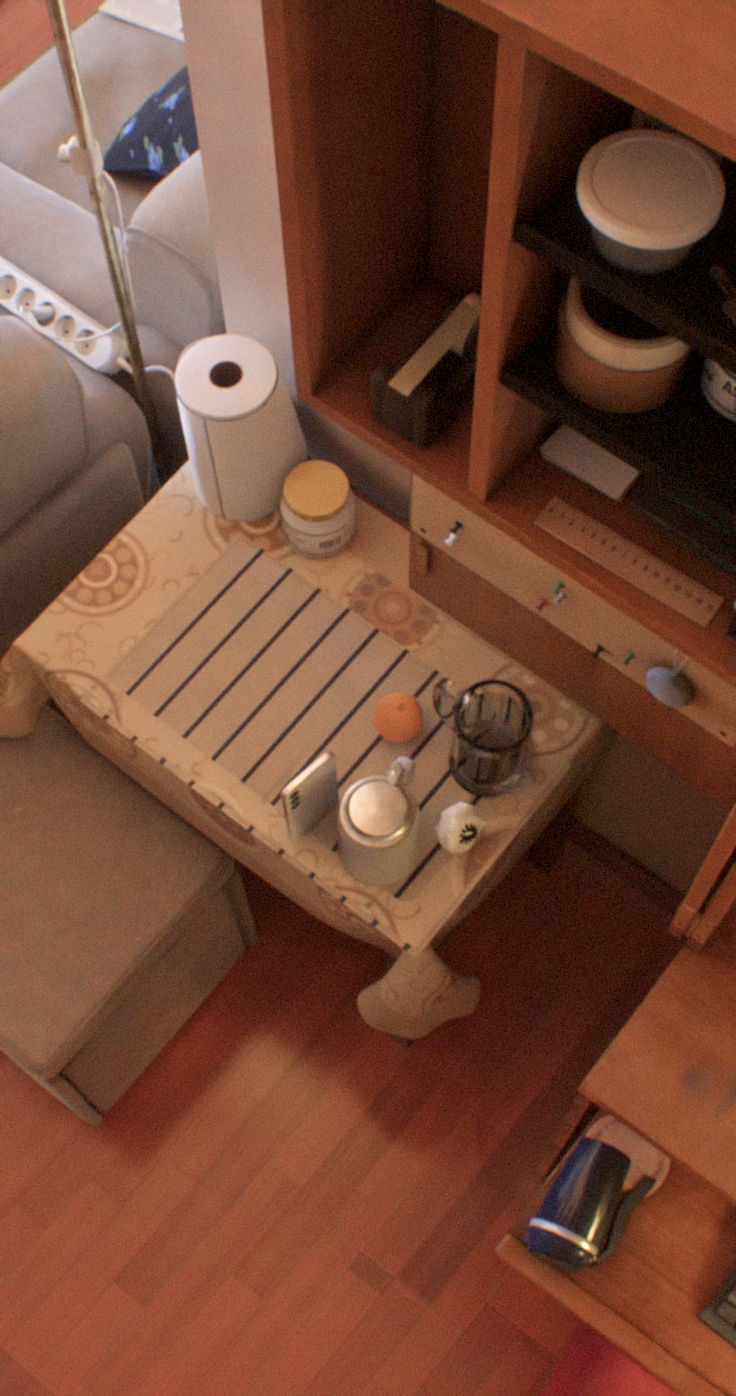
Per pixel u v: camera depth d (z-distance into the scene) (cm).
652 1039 172.3
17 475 210.2
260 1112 244.6
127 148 259.4
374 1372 228.1
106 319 234.0
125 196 265.8
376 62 110.6
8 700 213.2
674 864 244.1
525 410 125.2
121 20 284.6
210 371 190.2
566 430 132.6
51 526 224.2
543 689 198.6
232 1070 247.4
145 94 275.6
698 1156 166.9
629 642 165.4
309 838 190.9
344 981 253.1
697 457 112.7
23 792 220.7
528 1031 249.1
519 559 167.7
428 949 187.1
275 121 107.4
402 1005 195.2
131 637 202.6
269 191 174.1
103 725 203.1
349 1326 231.0
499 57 88.4
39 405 201.1
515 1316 231.1
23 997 208.7
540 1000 251.2
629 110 105.0
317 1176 240.4
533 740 195.7
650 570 127.8
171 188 209.9
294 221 115.8
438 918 186.5
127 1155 242.1
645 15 84.6
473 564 175.8
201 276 209.6
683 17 84.5
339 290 127.9
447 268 137.7
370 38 108.0
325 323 129.5
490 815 191.7
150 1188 239.9
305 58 102.9
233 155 173.1
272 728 197.0
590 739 196.8
